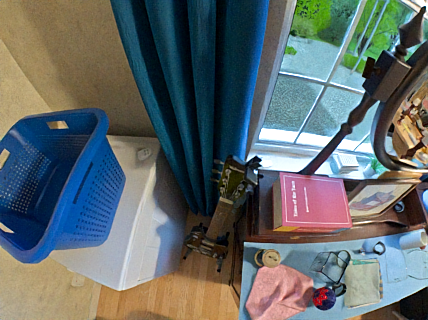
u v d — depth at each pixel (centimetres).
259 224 38.1
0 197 29.8
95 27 30.0
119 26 20.6
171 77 29.8
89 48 35.0
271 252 38.3
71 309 59.3
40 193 47.1
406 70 12.0
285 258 45.3
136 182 53.5
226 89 34.4
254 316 34.4
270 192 42.8
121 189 49.5
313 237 43.6
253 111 52.5
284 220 32.0
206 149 50.1
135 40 24.0
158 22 20.6
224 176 42.6
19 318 26.2
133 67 27.8
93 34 31.6
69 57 36.6
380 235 45.9
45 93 48.7
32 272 42.5
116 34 32.5
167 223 76.8
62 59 36.7
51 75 41.4
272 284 40.8
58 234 19.8
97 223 35.8
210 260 109.5
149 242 55.9
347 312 32.4
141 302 89.1
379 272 36.9
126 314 82.4
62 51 34.3
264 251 41.7
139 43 25.1
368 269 38.5
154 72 32.8
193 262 108.4
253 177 34.2
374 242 44.7
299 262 44.3
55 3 21.5
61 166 56.2
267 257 37.6
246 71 28.5
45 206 45.5
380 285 33.9
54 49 33.1
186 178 79.5
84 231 30.1
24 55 31.9
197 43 23.8
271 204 40.9
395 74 13.1
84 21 27.9
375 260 40.0
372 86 16.6
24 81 39.8
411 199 42.9
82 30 30.0
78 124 38.7
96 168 34.3
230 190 45.8
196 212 125.6
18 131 37.2
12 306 25.8
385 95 16.1
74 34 30.5
